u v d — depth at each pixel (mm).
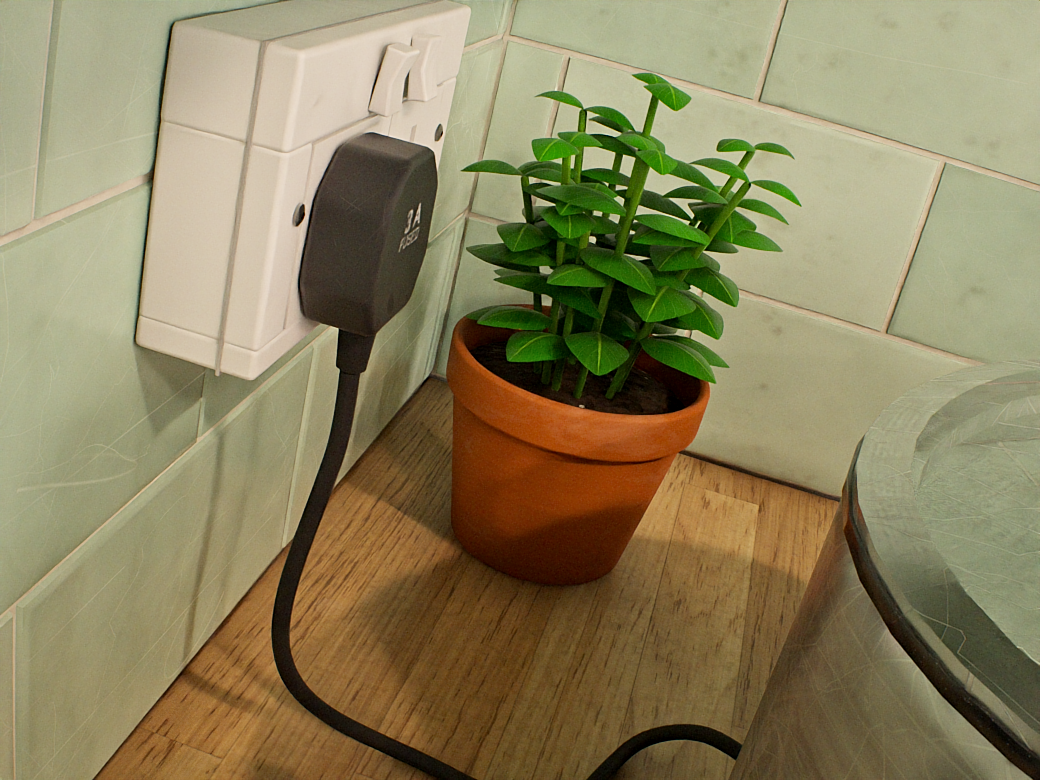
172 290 302
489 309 520
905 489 266
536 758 434
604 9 609
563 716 459
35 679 309
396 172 308
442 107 406
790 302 642
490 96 638
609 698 475
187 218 294
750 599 564
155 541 367
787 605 566
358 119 325
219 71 278
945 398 325
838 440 663
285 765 402
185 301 302
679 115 620
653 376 578
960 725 212
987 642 215
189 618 418
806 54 594
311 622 477
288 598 374
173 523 378
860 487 268
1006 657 211
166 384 341
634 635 518
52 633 313
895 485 268
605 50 617
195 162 288
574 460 497
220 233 293
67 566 313
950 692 211
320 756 410
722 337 658
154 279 302
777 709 282
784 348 652
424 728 435
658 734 439
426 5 382
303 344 455
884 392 648
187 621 417
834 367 649
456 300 686
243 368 305
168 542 378
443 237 630
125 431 323
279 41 277
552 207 475
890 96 592
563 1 612
